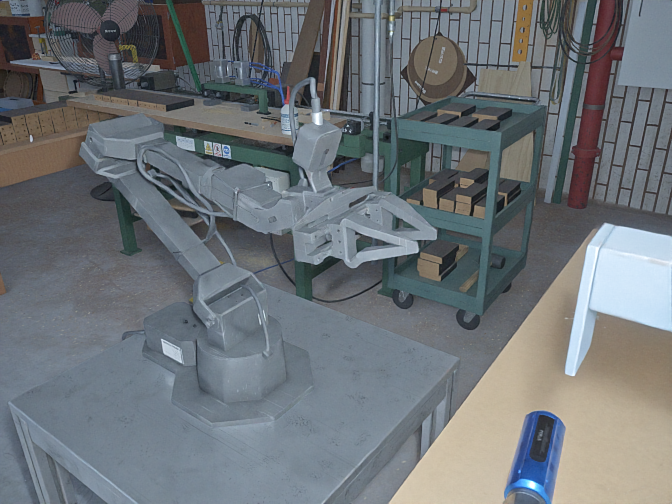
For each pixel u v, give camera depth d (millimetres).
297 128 2130
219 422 796
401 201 649
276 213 681
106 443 776
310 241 595
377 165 2008
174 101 2569
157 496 696
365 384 878
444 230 2806
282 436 782
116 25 3398
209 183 754
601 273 206
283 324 1031
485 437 656
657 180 3422
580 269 1016
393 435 798
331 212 648
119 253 3119
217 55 5025
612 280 204
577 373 756
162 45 4797
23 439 875
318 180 656
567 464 618
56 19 3311
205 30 4972
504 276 2408
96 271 2934
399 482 1697
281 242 3211
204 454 755
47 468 891
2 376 2176
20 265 3008
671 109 3254
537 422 612
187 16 4787
